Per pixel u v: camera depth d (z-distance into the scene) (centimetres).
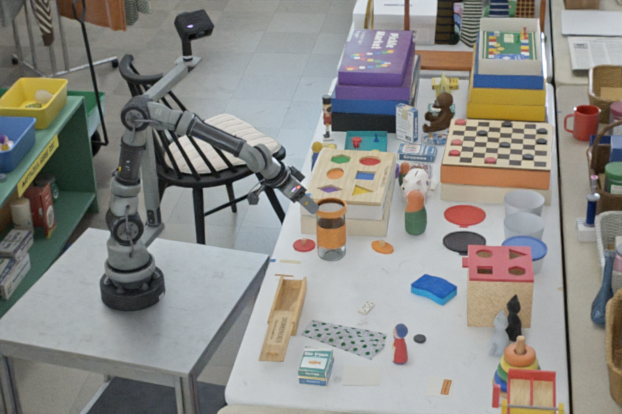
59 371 401.2
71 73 625.9
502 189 338.6
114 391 350.3
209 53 644.1
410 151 365.7
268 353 275.0
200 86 605.7
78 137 478.2
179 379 289.7
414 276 309.1
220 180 425.0
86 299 317.1
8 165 413.6
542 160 338.6
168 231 480.0
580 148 369.4
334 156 347.8
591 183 338.1
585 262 312.3
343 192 328.0
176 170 426.5
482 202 341.8
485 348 281.0
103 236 345.5
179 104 409.1
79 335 302.8
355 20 446.4
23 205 452.6
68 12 573.2
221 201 500.2
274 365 277.9
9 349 303.8
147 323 306.5
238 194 505.1
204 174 429.2
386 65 379.9
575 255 315.5
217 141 292.1
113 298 310.7
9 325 307.7
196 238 433.0
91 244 341.8
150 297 311.9
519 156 341.2
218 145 292.6
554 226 328.8
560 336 284.2
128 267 308.7
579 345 280.9
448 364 276.1
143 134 295.6
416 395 266.6
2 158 411.8
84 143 479.1
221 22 684.6
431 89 411.9
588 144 371.6
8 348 303.7
